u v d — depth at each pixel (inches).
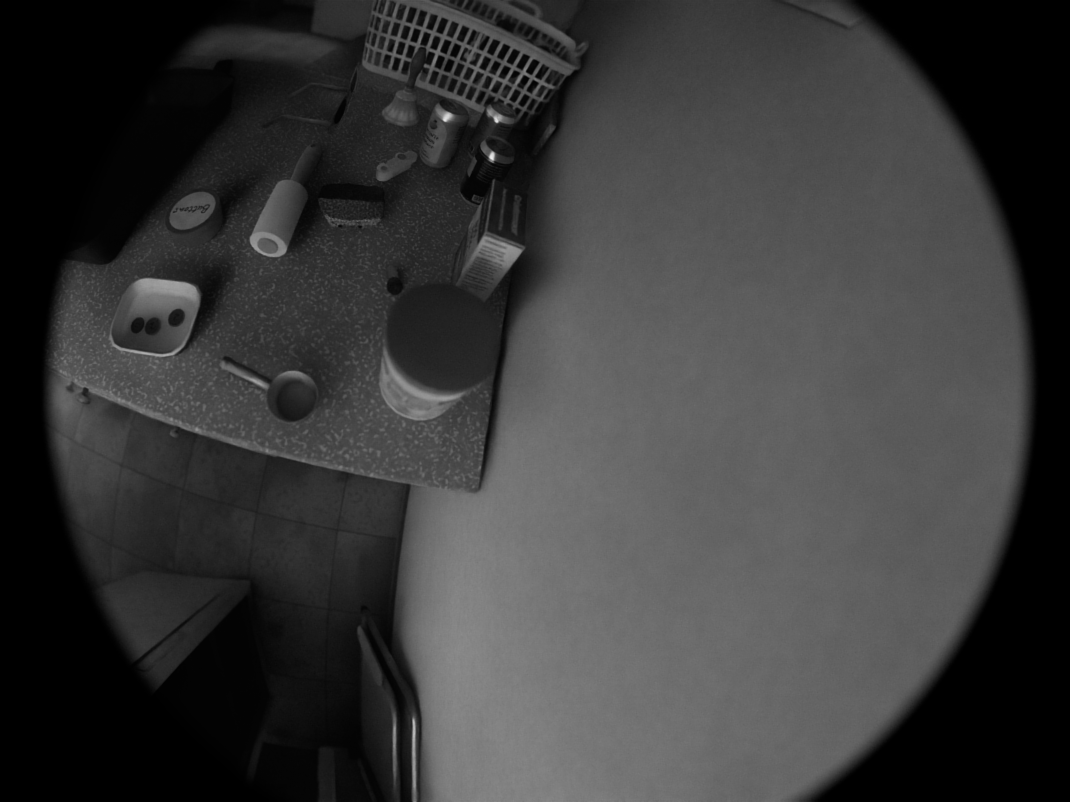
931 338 2.72
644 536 6.95
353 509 39.74
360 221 15.16
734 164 6.87
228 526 29.54
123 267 7.74
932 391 2.64
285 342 12.50
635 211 10.75
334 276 14.52
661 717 4.56
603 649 6.70
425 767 14.26
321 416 12.66
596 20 28.83
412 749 15.64
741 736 3.10
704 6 8.63
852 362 3.92
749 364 5.77
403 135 19.36
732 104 7.05
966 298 2.16
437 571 21.07
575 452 10.37
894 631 2.09
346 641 32.86
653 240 9.46
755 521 4.81
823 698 2.43
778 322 5.34
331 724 26.18
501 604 11.80
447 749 12.14
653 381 8.12
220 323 10.85
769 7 5.24
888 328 3.40
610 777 4.54
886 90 2.76
